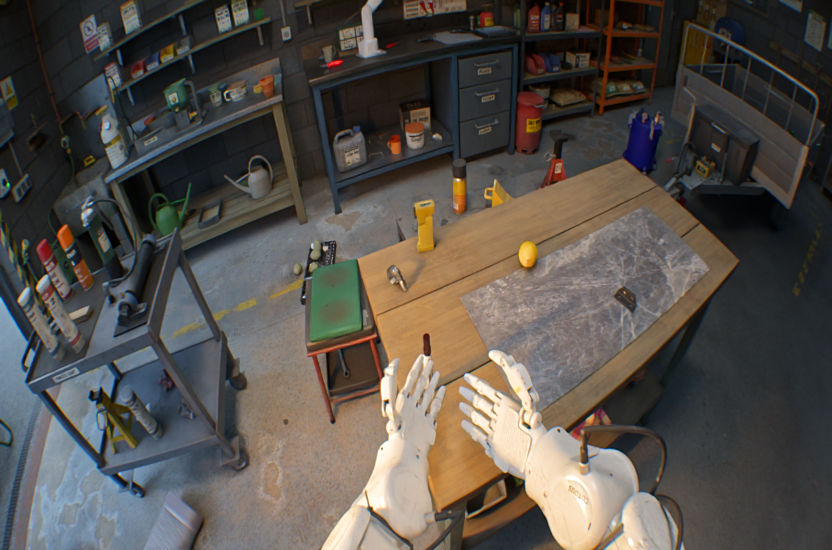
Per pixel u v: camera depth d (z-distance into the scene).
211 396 1.307
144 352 1.886
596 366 0.676
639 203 1.048
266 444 1.473
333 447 1.455
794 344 1.270
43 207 1.639
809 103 2.305
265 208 2.476
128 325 0.866
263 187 2.498
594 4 3.331
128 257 1.169
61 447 1.344
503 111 2.842
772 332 1.387
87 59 1.800
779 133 1.390
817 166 2.373
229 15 2.125
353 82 2.890
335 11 2.545
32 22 1.348
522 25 2.742
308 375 1.726
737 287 1.688
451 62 2.466
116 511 1.164
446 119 2.976
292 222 2.691
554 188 1.148
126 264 1.137
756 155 1.630
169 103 1.929
